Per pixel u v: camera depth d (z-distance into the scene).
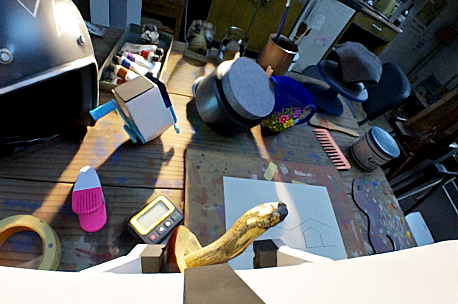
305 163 0.544
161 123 0.384
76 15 0.244
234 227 0.101
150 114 0.357
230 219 0.379
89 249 0.284
